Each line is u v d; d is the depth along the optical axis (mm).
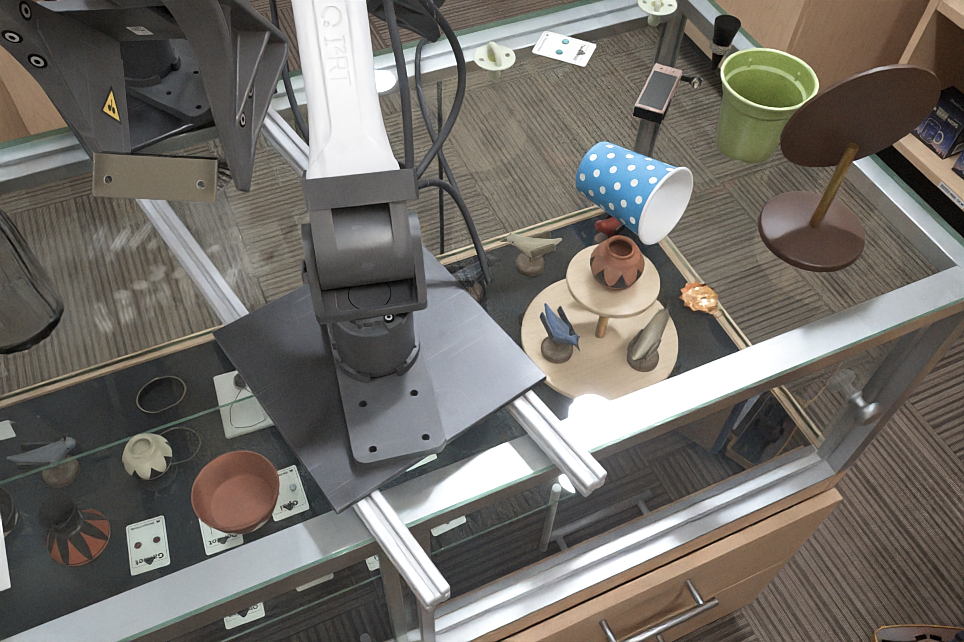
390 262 579
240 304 714
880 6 2101
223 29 354
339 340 630
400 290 620
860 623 1531
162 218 771
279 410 646
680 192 796
